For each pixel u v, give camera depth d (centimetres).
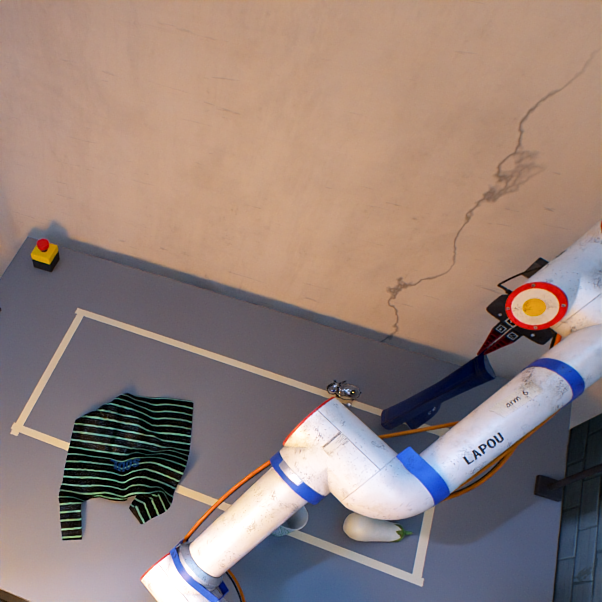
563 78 83.2
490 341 93.0
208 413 131.3
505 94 87.8
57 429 130.3
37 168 141.0
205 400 132.8
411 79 90.9
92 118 121.1
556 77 83.5
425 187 105.4
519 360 134.4
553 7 76.4
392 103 95.0
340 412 72.8
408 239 116.6
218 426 129.8
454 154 98.4
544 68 83.1
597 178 93.3
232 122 109.0
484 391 132.3
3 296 147.4
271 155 111.9
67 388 134.9
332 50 91.6
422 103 93.3
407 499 69.0
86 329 142.3
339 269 131.0
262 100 103.0
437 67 88.1
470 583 113.5
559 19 77.3
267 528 82.4
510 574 114.1
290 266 136.4
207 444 127.9
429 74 89.3
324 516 120.1
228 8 92.2
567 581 169.8
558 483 117.7
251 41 95.1
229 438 128.4
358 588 113.5
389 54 89.0
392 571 114.8
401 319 137.3
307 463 74.4
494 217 105.5
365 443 70.7
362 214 115.6
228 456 126.5
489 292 120.5
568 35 78.5
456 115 92.9
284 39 92.9
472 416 69.7
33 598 114.0
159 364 137.3
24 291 148.0
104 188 137.9
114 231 150.6
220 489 123.2
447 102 91.8
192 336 140.7
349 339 139.4
